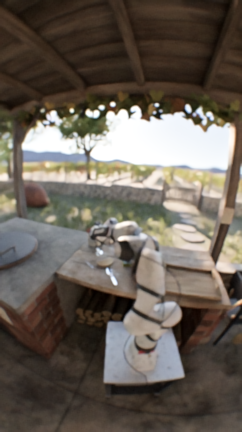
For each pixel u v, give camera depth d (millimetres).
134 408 587
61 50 726
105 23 499
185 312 1292
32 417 379
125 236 721
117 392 627
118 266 1169
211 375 776
